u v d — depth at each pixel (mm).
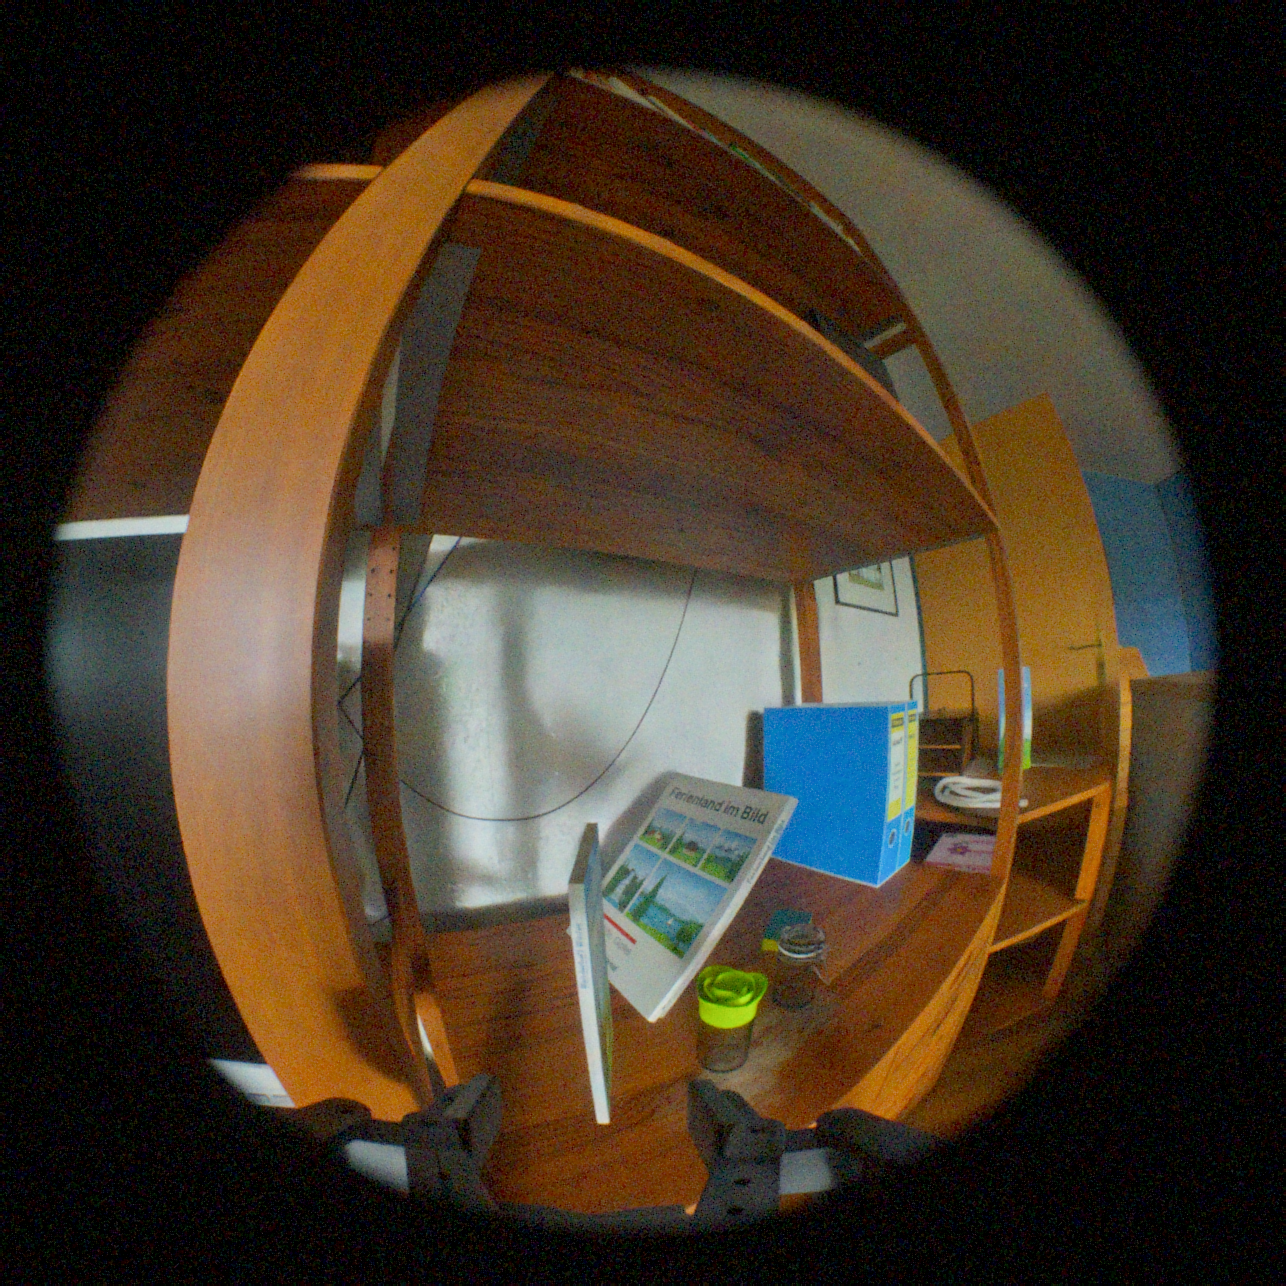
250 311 119
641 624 832
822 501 483
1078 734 829
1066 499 833
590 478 434
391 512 494
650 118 236
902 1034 227
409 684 608
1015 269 646
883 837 565
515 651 703
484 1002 344
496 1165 127
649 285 180
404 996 223
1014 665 486
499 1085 75
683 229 456
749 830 448
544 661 727
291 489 76
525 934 514
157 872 107
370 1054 64
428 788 604
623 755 784
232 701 66
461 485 420
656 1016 326
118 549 110
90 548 96
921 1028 269
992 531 505
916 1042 268
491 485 430
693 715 873
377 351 88
